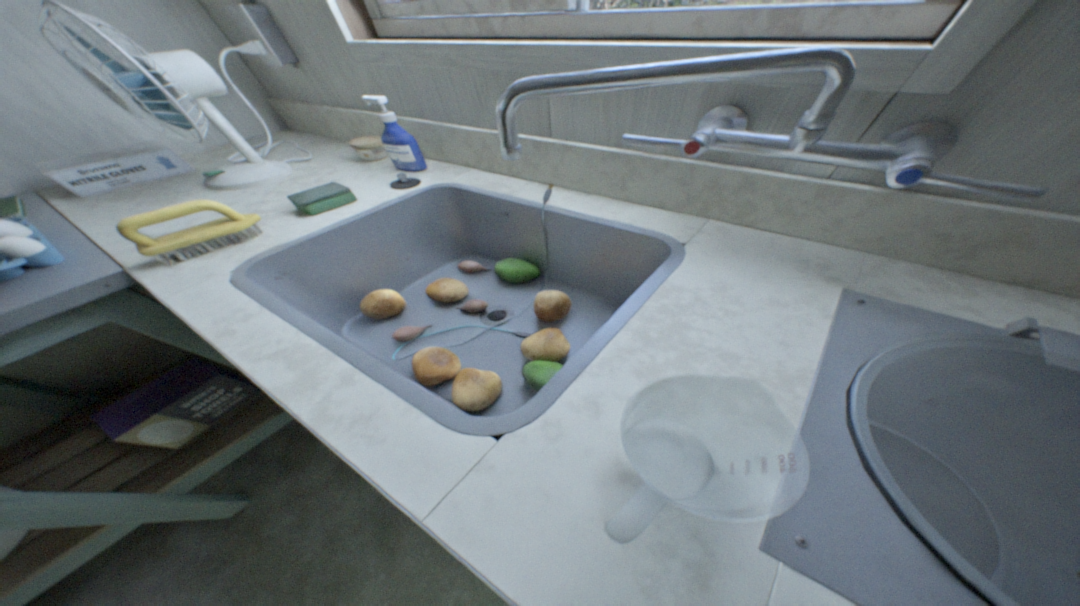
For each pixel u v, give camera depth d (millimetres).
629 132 493
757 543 217
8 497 568
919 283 392
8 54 641
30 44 652
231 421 904
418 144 753
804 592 198
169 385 839
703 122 423
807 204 430
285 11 658
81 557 731
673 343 342
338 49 667
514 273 682
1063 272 353
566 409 292
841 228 432
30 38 649
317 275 567
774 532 219
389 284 693
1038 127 296
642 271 557
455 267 781
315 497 983
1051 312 351
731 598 198
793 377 306
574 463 258
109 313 528
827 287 394
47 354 897
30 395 861
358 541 897
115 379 1039
